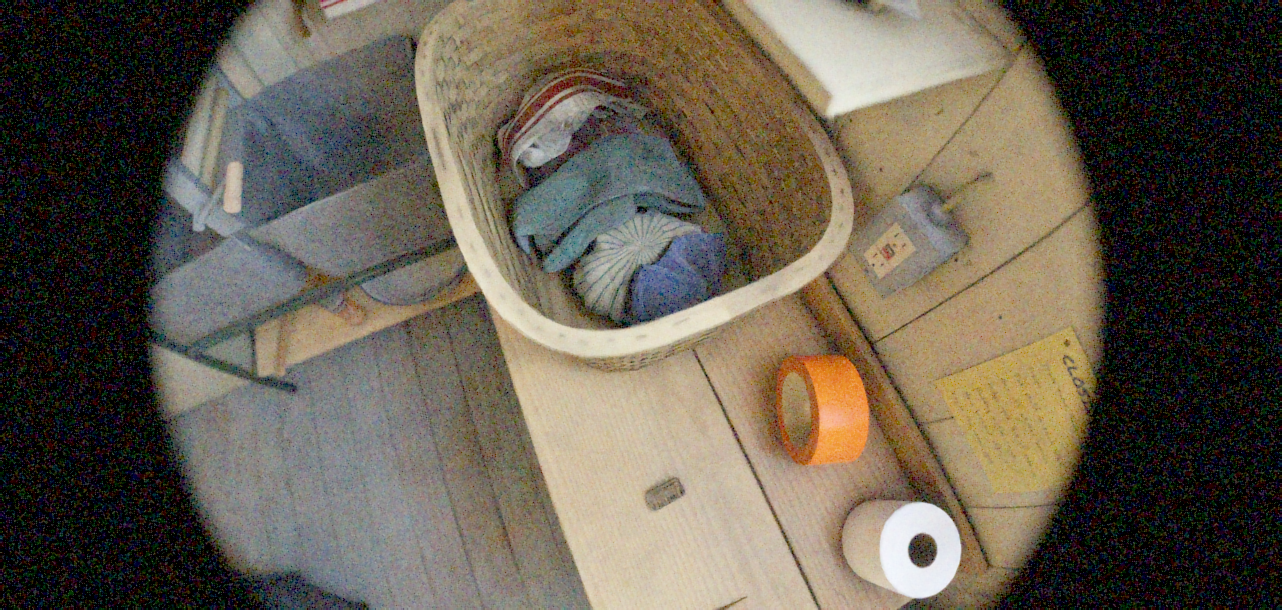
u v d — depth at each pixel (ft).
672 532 1.750
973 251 1.208
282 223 2.698
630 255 1.921
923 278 1.447
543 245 2.186
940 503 1.624
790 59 0.826
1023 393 1.165
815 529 1.740
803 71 0.806
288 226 2.749
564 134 2.117
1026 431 1.184
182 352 3.212
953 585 1.760
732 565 1.694
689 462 1.861
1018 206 1.012
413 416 4.693
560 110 2.035
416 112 4.077
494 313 2.146
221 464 4.427
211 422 4.625
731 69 1.801
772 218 1.855
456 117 1.928
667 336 1.185
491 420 4.675
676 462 1.861
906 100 1.234
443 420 4.676
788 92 1.554
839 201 1.358
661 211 2.186
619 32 2.241
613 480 1.835
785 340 2.073
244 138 2.752
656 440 1.899
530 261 2.243
